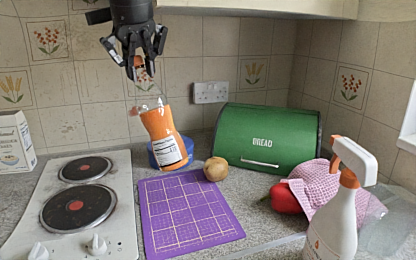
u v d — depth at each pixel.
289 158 0.735
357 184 0.353
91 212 0.574
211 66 0.945
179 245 0.504
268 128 0.777
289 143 0.741
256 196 0.663
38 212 0.567
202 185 0.700
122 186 0.688
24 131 0.726
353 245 0.364
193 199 0.642
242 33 0.938
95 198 0.624
